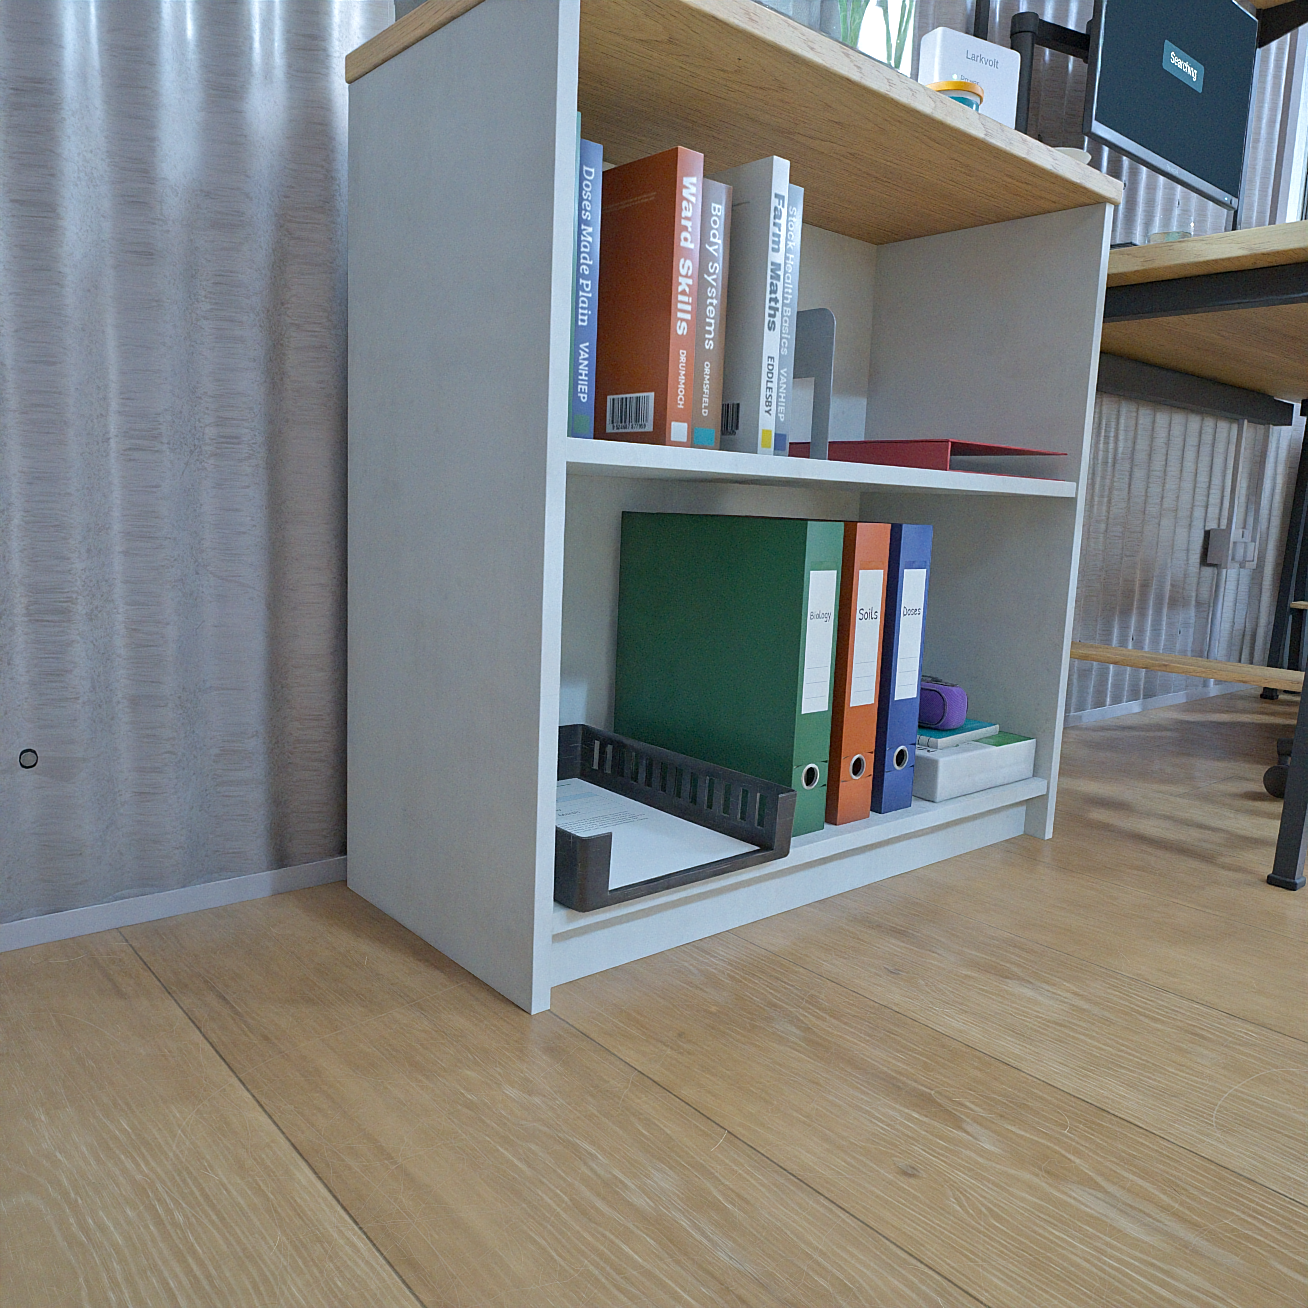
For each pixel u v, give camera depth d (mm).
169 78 901
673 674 1167
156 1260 553
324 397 1024
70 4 848
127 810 971
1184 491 2313
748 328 988
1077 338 1269
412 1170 635
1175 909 1119
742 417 1001
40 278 863
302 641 1053
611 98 981
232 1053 757
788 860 1018
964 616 1410
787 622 1034
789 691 1037
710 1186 632
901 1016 855
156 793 975
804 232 1383
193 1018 804
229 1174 624
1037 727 1339
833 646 1057
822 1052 793
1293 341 1729
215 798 1022
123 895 978
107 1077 720
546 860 820
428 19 852
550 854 821
